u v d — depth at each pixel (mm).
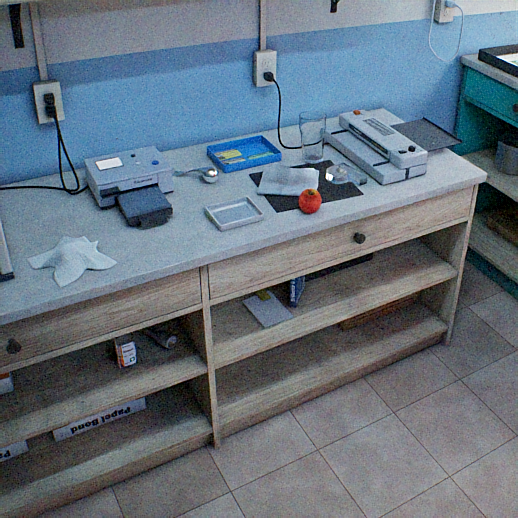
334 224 1822
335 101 2390
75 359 1788
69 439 1848
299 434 2069
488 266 2879
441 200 2071
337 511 1839
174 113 2039
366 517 1830
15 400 1638
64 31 1730
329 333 2355
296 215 1805
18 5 1497
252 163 2016
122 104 1925
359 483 1928
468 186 2119
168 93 1997
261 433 2059
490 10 2637
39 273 1488
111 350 1833
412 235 2066
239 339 1923
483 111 2838
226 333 1940
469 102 2759
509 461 2039
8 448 1747
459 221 2176
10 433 1547
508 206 3225
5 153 1783
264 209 1818
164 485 1858
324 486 1909
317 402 2193
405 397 2245
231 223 1710
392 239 2018
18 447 1767
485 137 2927
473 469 2003
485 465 2020
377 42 2378
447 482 1955
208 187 1898
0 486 1685
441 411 2202
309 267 1866
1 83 1693
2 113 1730
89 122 1889
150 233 1670
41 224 1661
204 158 2052
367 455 2020
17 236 1606
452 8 2463
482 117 2852
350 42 2308
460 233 2254
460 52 2646
